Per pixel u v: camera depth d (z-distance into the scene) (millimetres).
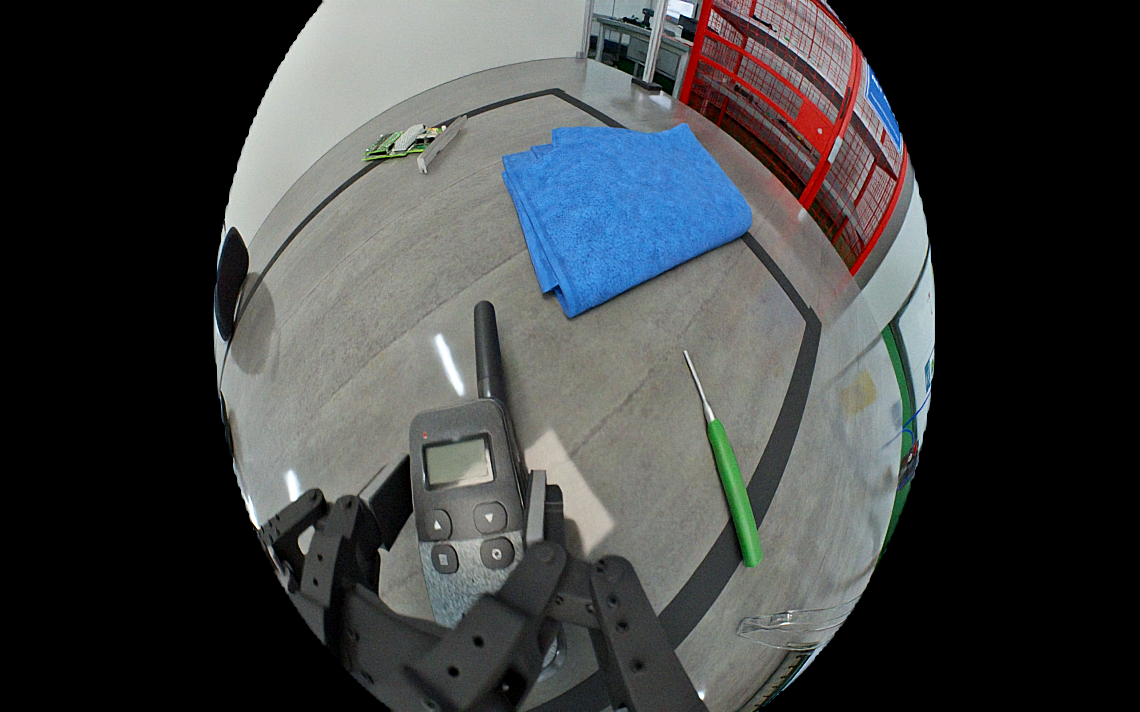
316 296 154
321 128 260
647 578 104
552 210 192
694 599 96
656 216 187
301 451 95
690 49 946
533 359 157
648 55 444
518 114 327
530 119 319
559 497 87
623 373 159
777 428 147
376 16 195
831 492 118
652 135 251
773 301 208
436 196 222
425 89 417
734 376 165
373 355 142
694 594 97
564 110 346
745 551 98
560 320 171
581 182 196
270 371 108
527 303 174
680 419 148
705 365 167
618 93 432
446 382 143
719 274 211
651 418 147
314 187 242
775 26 717
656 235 183
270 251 172
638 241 179
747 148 1433
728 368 168
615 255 173
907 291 388
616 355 164
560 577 51
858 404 161
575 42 575
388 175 241
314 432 106
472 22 370
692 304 190
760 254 239
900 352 647
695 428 146
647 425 145
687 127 260
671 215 189
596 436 140
